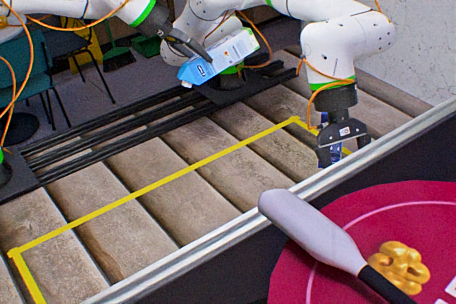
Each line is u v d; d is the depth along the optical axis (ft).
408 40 6.001
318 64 3.641
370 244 0.548
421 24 5.756
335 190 1.640
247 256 1.518
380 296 0.494
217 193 5.016
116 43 13.594
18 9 4.326
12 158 5.423
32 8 4.396
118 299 1.319
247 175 5.210
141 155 5.556
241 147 5.587
